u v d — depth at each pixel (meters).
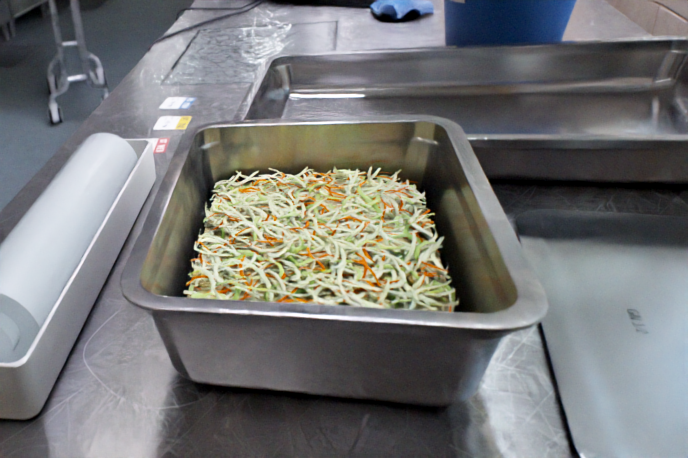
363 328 0.410
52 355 0.507
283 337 0.434
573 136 0.646
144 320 0.573
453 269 0.528
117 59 4.462
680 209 0.633
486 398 0.459
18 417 0.483
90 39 5.053
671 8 1.238
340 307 0.404
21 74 4.411
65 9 6.212
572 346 0.482
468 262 0.494
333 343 0.427
